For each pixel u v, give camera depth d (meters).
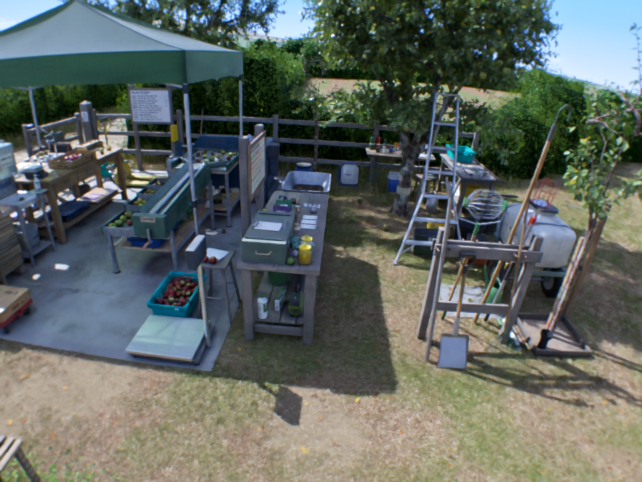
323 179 5.910
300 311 3.337
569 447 2.389
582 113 8.568
